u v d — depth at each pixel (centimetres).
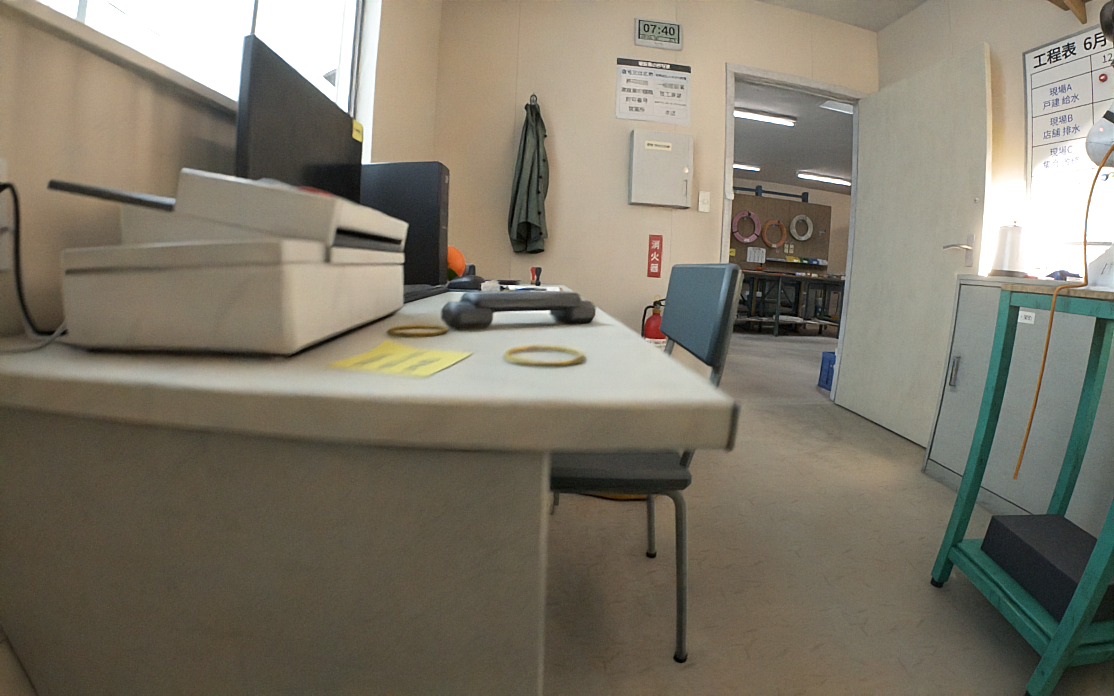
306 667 25.8
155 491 22.9
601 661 80.1
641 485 71.5
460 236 234.5
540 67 219.5
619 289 244.1
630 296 245.2
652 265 242.3
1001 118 147.7
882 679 68.3
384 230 45.3
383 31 134.2
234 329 26.3
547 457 23.7
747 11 217.0
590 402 22.0
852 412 245.5
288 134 64.3
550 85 221.7
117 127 42.7
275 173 61.9
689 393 23.6
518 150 215.9
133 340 25.6
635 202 227.7
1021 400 116.6
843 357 256.5
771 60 223.2
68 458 22.1
